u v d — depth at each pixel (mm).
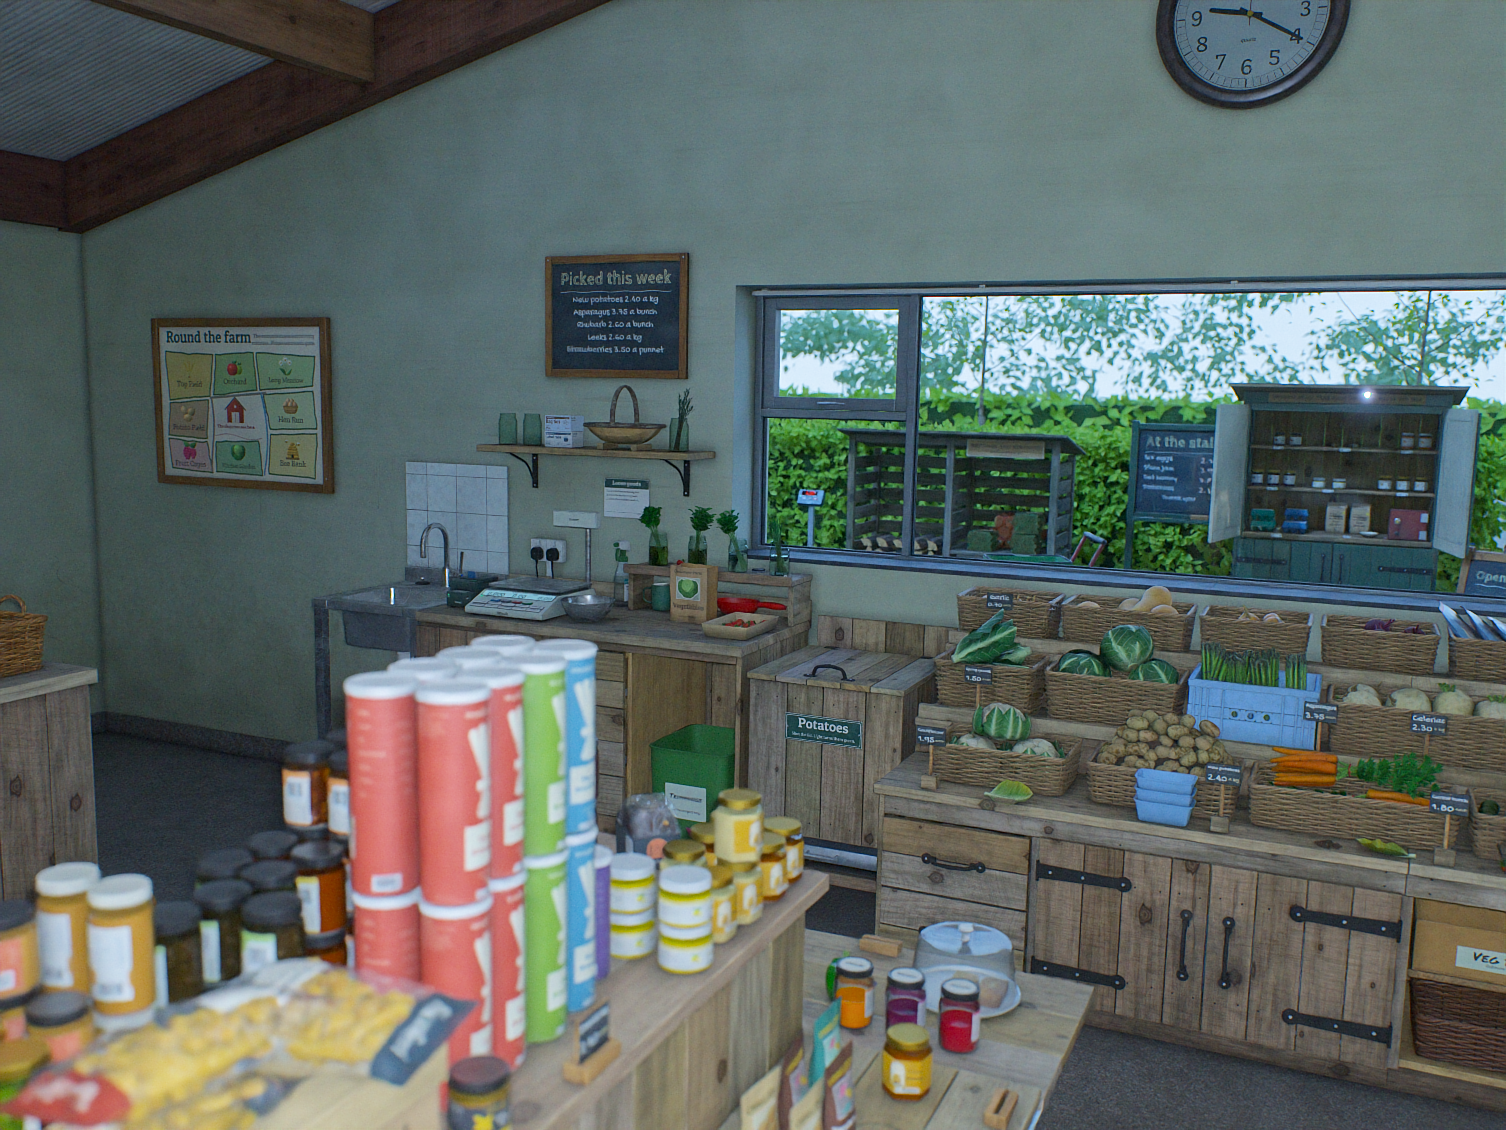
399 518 5573
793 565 4834
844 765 4164
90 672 3666
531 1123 1457
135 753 6110
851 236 4592
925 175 4457
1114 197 4210
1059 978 3583
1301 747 3615
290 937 1501
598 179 4983
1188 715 3567
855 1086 2076
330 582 5775
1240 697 3669
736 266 4788
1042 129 4279
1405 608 3997
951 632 4280
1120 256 4224
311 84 5347
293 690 5942
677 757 4472
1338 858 3231
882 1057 2165
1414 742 3508
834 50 4539
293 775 1751
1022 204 4334
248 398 5822
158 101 5563
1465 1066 3262
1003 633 3967
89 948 1391
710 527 4958
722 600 4864
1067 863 3535
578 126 4992
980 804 3601
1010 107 4313
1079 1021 2344
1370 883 3255
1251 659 3682
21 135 5606
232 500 5961
